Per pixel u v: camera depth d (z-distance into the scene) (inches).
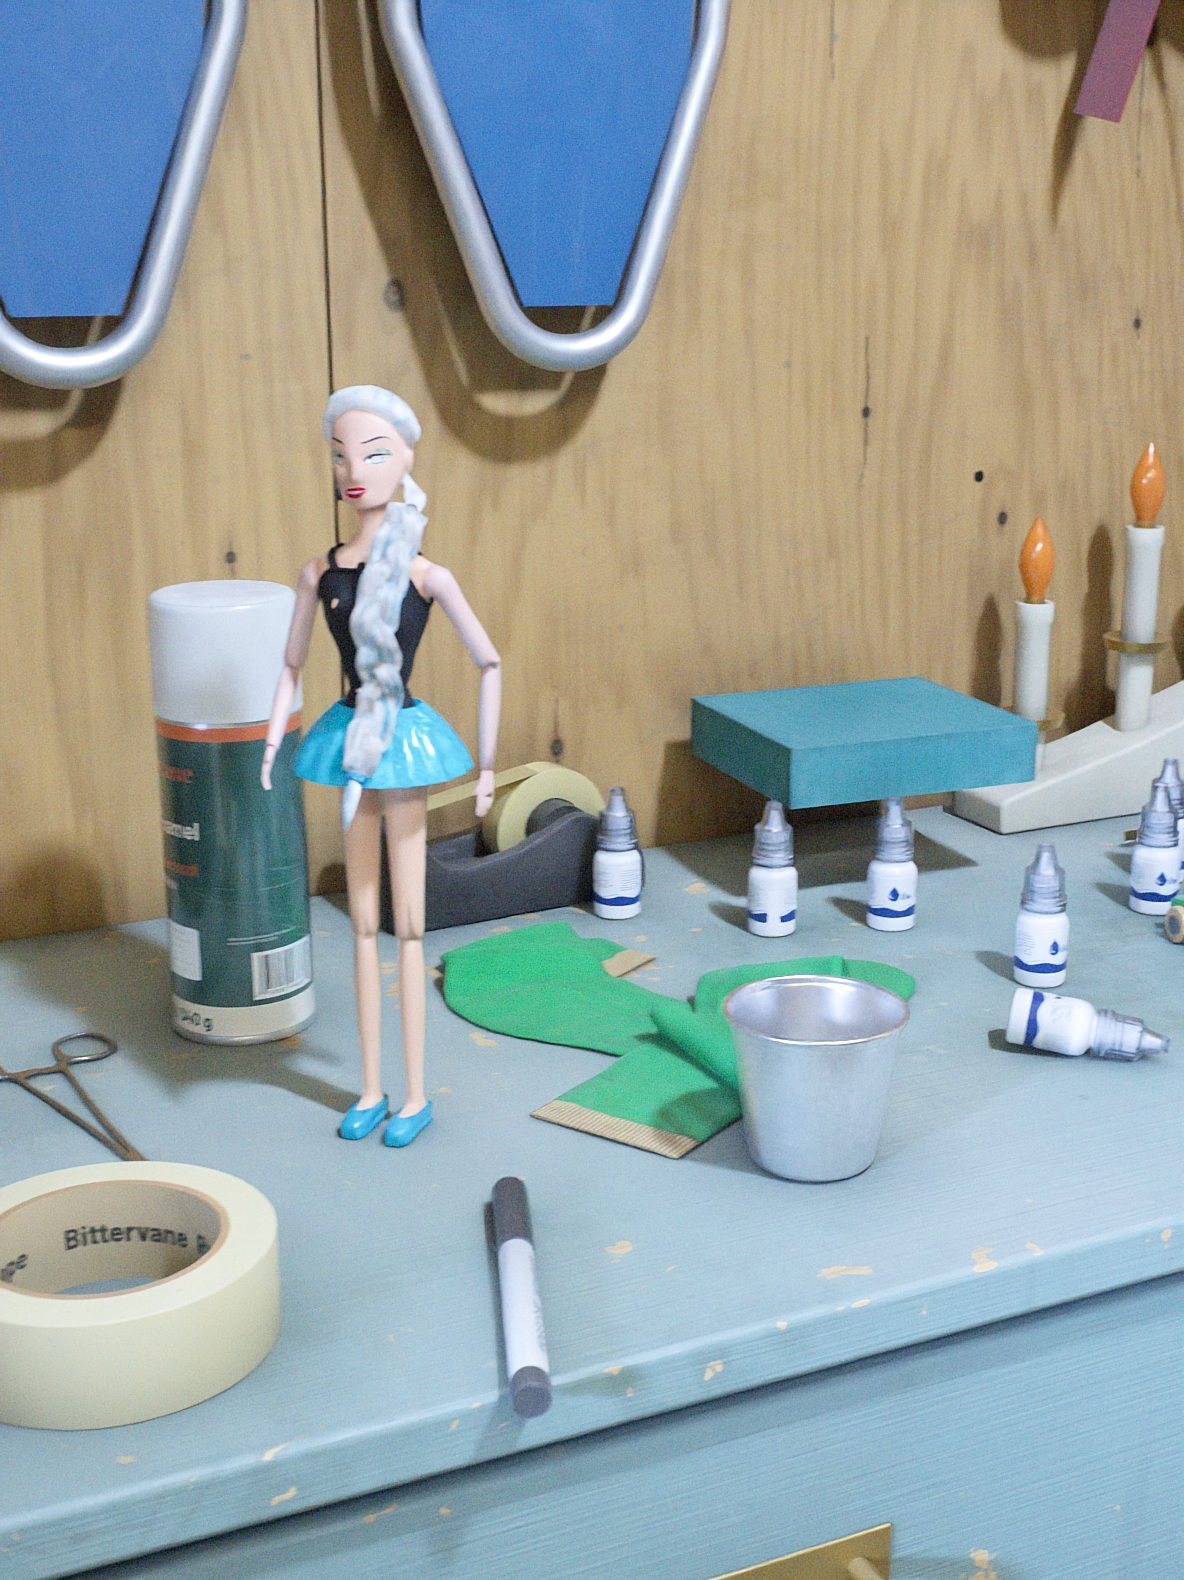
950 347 47.75
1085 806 48.90
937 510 48.68
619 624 45.73
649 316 44.25
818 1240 28.93
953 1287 27.98
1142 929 41.66
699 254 44.41
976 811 48.84
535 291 40.92
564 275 41.12
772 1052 29.89
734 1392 27.67
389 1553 25.71
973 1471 29.82
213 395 40.58
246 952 35.47
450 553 43.57
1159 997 37.99
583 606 45.23
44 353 36.87
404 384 42.23
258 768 34.74
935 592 49.23
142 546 40.69
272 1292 26.08
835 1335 27.27
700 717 45.31
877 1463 28.95
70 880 41.68
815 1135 30.21
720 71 43.61
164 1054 35.53
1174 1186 30.52
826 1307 27.18
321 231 40.73
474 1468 26.33
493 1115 33.04
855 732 42.48
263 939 35.53
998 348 48.34
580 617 45.27
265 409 41.10
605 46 40.54
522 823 42.98
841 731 42.57
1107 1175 30.88
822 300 45.99
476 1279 27.89
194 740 34.47
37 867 41.32
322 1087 34.14
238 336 40.52
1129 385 50.25
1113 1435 30.92
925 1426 29.19
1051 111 47.41
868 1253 28.56
